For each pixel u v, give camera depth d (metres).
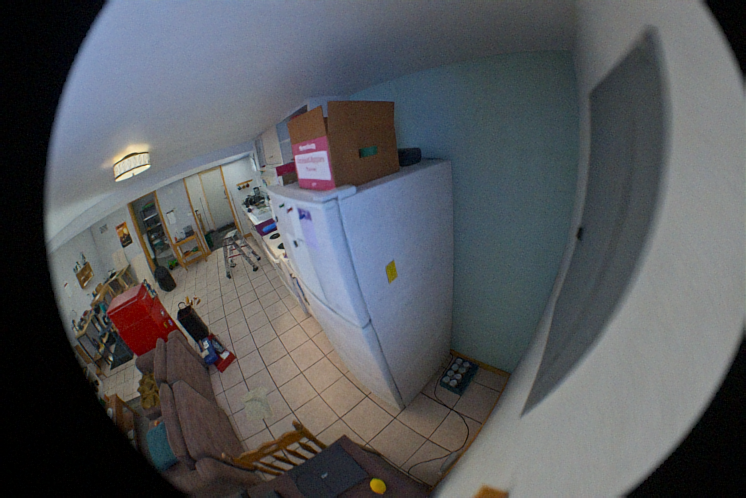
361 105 0.623
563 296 0.433
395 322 0.839
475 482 0.154
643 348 0.054
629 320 0.092
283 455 0.588
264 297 2.470
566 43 0.443
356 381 1.402
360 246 0.634
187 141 0.979
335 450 0.447
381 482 0.302
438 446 0.796
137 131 0.331
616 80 0.148
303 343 1.788
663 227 0.075
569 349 0.220
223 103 0.671
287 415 0.971
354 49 0.586
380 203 0.676
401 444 0.837
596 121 0.293
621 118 0.153
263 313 2.163
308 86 0.905
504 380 1.231
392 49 0.638
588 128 0.418
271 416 0.912
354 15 0.367
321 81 0.879
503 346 1.192
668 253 0.062
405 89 1.053
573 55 0.473
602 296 0.173
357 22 0.406
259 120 1.370
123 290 1.339
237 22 0.227
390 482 0.316
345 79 0.937
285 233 0.827
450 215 1.079
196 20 0.141
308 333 1.928
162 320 0.946
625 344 0.082
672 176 0.064
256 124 1.489
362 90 1.255
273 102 1.001
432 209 0.930
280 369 1.427
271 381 1.270
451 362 1.526
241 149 2.463
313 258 0.676
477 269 1.150
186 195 3.138
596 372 0.106
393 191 0.716
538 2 0.267
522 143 0.779
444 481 0.411
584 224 0.384
